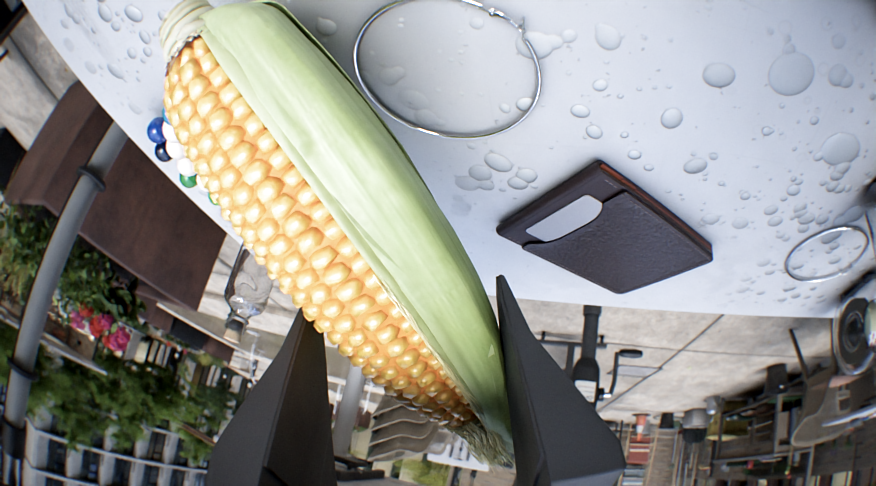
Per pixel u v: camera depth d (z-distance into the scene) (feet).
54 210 2.588
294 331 0.447
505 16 0.436
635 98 0.496
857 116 0.331
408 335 0.429
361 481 3.718
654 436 23.544
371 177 0.370
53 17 0.455
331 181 0.369
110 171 3.229
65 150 2.693
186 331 25.080
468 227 0.907
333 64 0.423
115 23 0.495
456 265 0.413
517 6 0.424
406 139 0.691
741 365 9.317
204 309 16.978
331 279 0.389
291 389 0.399
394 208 0.381
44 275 1.183
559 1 0.403
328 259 0.383
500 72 0.522
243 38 0.332
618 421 23.635
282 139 0.353
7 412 0.868
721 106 0.451
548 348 10.542
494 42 0.480
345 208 0.377
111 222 3.312
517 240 0.855
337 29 0.504
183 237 4.370
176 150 0.744
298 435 0.397
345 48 0.533
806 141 0.426
